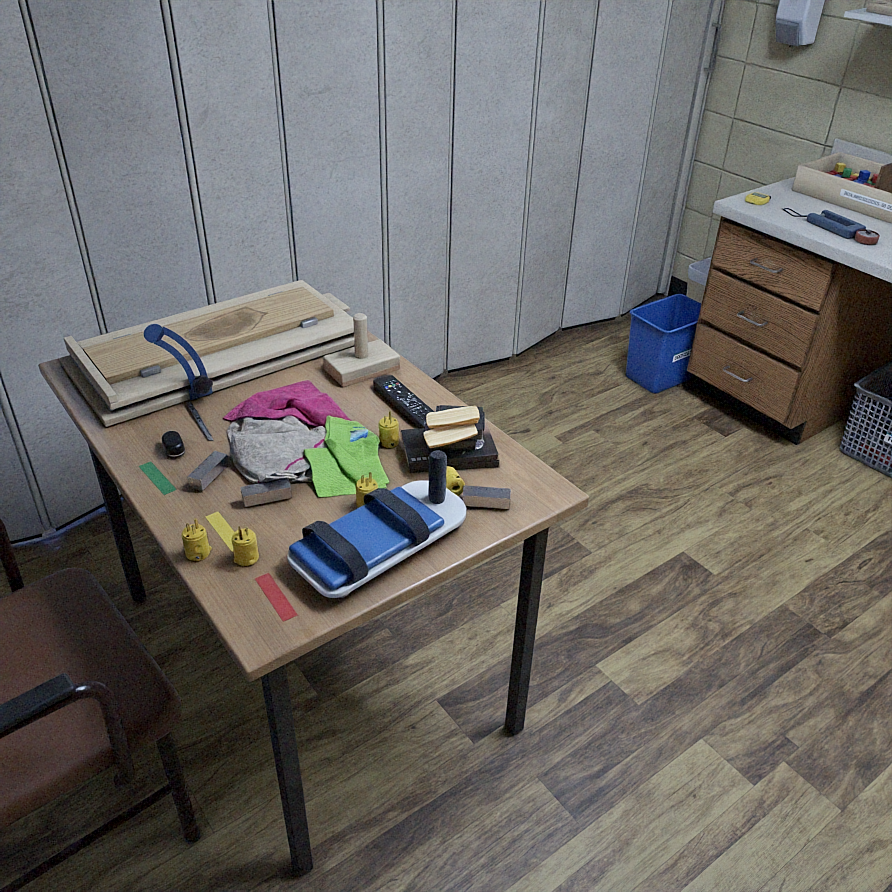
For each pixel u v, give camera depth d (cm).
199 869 175.4
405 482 161.1
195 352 175.9
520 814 186.6
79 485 253.6
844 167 290.9
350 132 249.5
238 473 162.1
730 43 323.9
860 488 281.0
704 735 203.7
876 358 304.4
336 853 178.7
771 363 284.9
